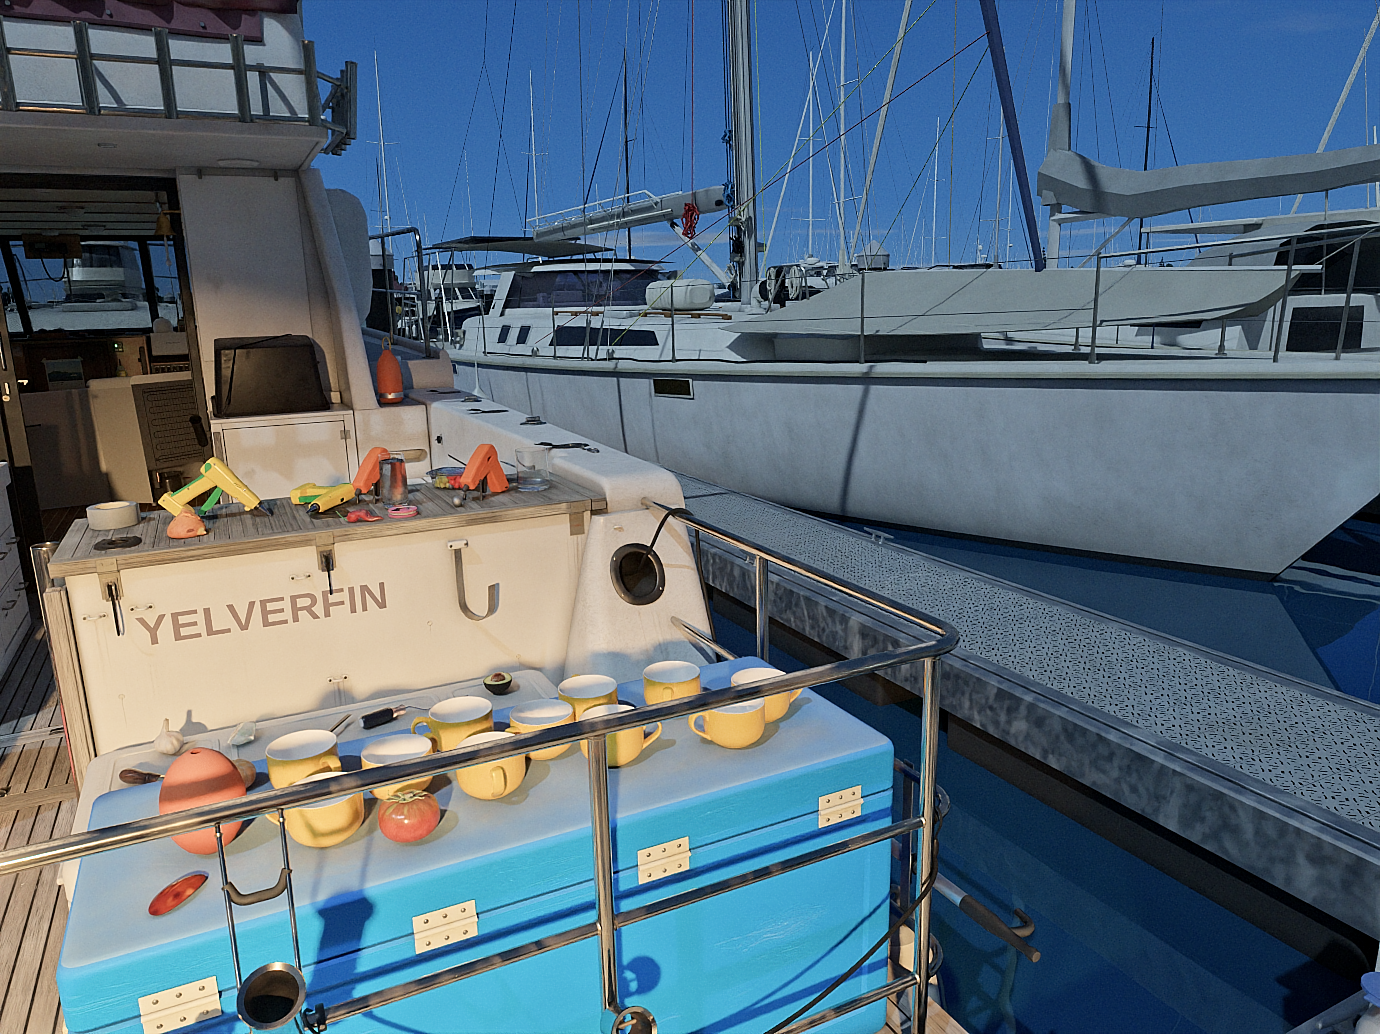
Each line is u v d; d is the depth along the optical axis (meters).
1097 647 3.592
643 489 2.579
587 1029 1.453
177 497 2.311
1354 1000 1.718
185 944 1.157
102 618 2.043
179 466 6.846
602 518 2.492
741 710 1.677
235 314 4.725
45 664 3.692
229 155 4.228
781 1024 1.437
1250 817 2.502
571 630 2.533
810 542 5.231
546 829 1.375
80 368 8.182
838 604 4.170
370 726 2.083
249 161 4.352
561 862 1.369
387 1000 1.153
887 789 1.640
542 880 1.361
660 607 2.500
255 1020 0.917
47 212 6.098
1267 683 3.226
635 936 1.459
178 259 4.683
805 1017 1.490
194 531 2.166
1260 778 2.606
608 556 2.487
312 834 1.313
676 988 1.515
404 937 1.286
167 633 2.109
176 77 3.579
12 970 1.965
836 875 1.623
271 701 2.237
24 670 3.635
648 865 1.429
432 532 2.332
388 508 2.413
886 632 3.832
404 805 1.334
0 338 4.452
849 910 1.652
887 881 1.673
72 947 1.143
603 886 1.258
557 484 2.692
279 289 4.792
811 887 1.602
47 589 2.024
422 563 2.335
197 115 3.534
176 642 2.121
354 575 2.267
